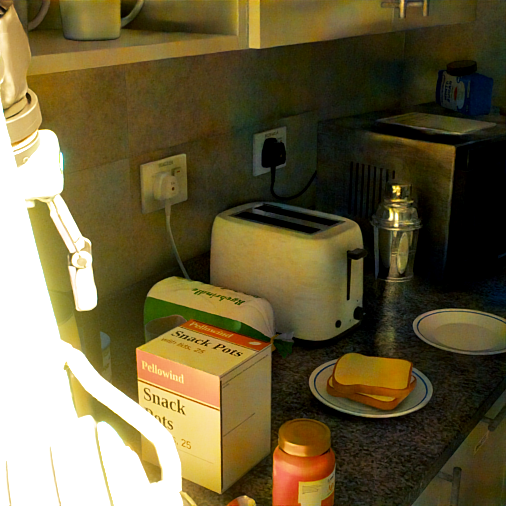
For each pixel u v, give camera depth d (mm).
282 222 1383
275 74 1658
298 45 1709
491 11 1986
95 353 1082
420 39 2111
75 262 475
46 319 257
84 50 825
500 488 1554
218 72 1499
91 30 925
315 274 1292
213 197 1564
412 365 1203
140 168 1365
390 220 1463
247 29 1045
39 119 417
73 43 906
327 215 1411
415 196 1592
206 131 1504
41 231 1216
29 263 265
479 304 1521
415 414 1141
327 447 892
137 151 1358
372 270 1693
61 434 231
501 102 2035
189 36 1011
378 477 998
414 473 1006
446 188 1534
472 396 1190
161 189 1390
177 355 960
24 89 404
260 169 1663
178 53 943
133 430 1022
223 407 929
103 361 1177
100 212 1313
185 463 985
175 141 1435
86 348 1081
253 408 986
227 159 1578
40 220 1210
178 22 1081
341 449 1056
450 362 1294
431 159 1543
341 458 1037
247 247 1356
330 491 907
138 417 250
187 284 1299
